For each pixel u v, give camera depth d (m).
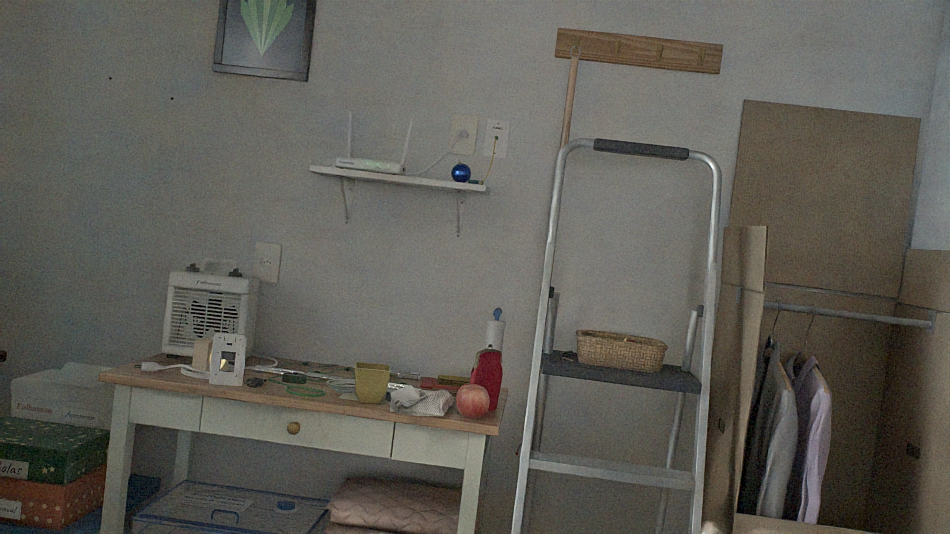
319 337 2.744
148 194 2.769
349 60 2.704
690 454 2.670
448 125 2.688
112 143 2.771
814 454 2.119
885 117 2.581
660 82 2.635
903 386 2.456
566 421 2.695
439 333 2.715
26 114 2.789
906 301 2.514
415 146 2.698
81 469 2.352
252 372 2.443
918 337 2.399
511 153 2.677
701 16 2.618
